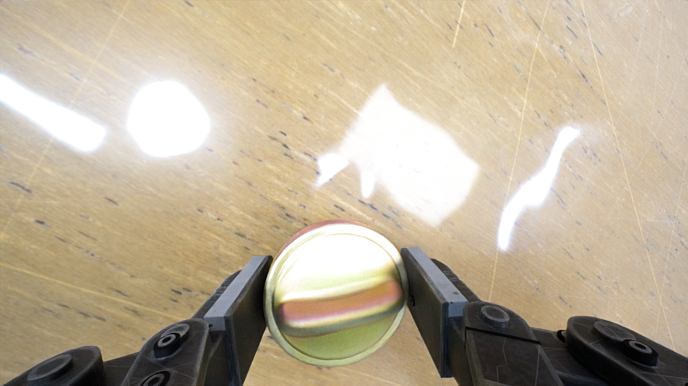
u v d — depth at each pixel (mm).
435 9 116
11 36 87
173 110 98
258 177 106
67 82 91
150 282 101
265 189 107
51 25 88
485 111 126
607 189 145
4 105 88
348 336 77
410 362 128
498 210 132
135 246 99
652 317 161
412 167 120
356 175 115
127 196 97
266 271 84
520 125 130
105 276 98
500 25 124
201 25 98
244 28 101
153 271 101
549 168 136
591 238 146
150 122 97
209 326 56
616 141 144
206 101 100
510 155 131
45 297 94
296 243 74
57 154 92
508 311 51
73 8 89
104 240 97
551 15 129
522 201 134
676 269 162
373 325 79
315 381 118
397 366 127
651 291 159
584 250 146
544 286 142
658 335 163
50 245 93
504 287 136
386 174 118
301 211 111
